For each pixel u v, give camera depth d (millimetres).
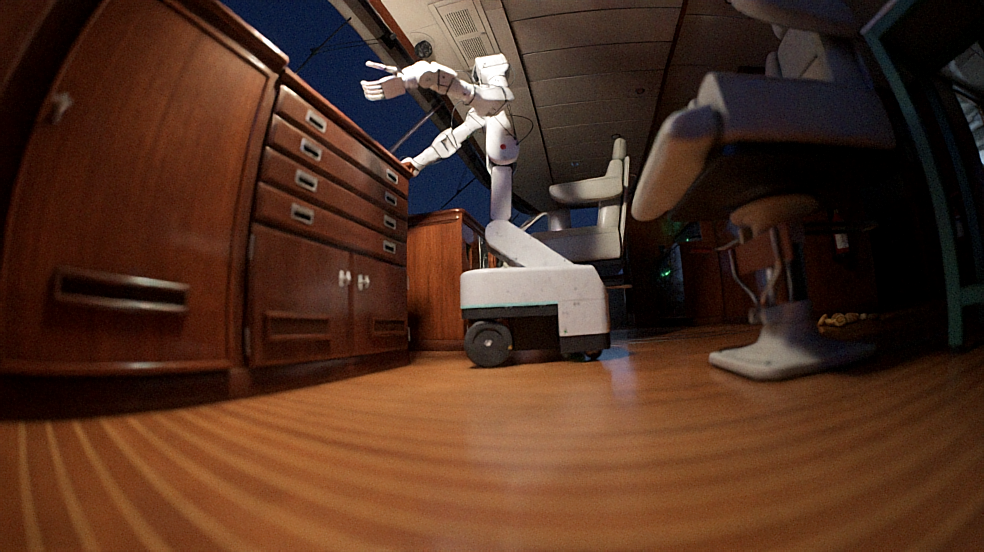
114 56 251
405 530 220
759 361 626
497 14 1624
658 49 1916
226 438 358
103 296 304
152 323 401
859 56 475
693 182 737
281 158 747
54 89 146
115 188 322
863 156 458
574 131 3073
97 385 272
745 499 202
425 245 2251
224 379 558
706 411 467
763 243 691
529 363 1331
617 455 359
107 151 293
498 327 1258
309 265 854
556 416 557
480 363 1237
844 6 417
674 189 791
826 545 106
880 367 403
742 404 460
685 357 1098
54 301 203
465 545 203
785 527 146
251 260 664
